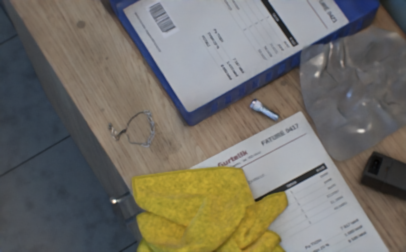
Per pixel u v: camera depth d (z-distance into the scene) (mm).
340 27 1440
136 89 1482
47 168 2392
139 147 1447
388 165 1382
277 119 1451
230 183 1407
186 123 1460
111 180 1876
